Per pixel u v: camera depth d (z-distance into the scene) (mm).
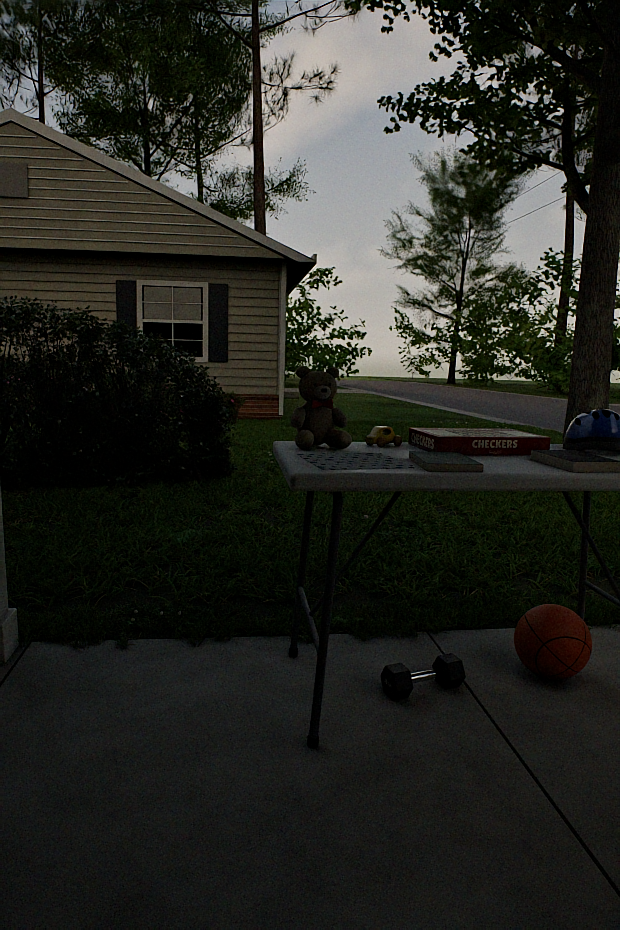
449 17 6280
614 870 1208
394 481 1455
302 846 1260
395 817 1349
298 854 1238
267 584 2734
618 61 4709
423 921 1089
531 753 1588
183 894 1133
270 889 1151
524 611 2472
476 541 3348
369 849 1256
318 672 1565
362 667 2031
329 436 1854
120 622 2252
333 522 1515
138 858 1215
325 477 1433
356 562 3009
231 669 1994
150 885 1151
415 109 6351
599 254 5438
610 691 1906
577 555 3254
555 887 1166
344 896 1139
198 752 1561
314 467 1511
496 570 2931
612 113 5213
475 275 34215
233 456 6389
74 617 2359
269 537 3405
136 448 4695
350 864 1216
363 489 1450
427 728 1692
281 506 4263
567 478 1509
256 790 1426
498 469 1554
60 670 1952
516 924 1084
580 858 1238
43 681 1881
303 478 1427
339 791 1430
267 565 2985
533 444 1819
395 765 1530
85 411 4831
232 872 1188
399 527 3729
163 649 2119
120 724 1671
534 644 1905
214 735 1635
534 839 1290
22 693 1808
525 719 1745
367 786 1450
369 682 1935
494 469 1552
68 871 1175
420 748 1601
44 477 4503
